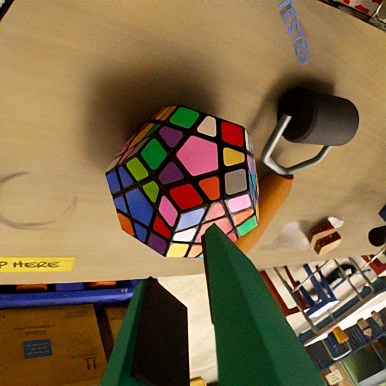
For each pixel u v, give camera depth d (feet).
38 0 0.349
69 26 0.389
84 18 0.390
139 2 0.402
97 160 0.578
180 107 0.449
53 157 0.533
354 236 1.517
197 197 0.414
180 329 0.241
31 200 0.582
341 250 1.598
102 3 0.384
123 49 0.444
